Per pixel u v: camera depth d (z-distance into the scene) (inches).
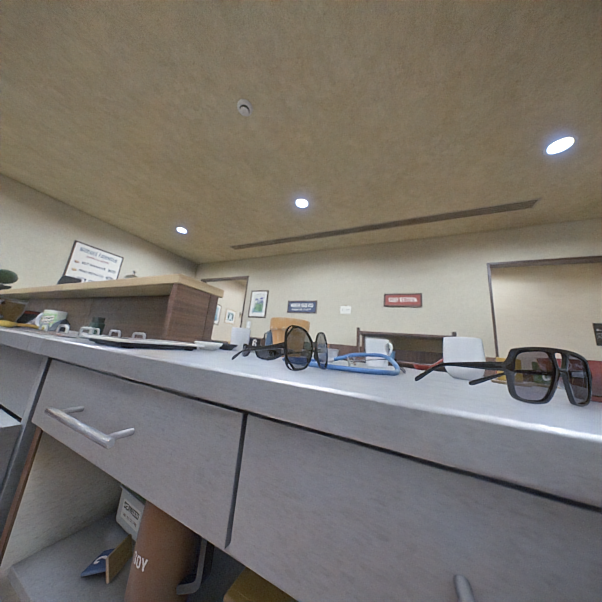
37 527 18.91
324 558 7.39
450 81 49.73
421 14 40.55
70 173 92.42
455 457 6.29
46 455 19.42
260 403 9.35
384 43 44.78
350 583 6.94
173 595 15.03
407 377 17.00
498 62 45.86
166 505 10.65
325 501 7.78
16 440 19.79
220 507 9.43
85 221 122.60
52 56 52.62
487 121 57.03
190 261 182.33
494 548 5.82
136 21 45.25
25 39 49.96
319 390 8.42
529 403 9.31
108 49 50.23
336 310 125.04
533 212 87.72
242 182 87.52
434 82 50.20
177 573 15.29
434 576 6.18
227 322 218.60
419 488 6.76
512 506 5.86
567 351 10.08
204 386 10.89
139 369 13.40
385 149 67.54
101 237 128.99
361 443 7.93
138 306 47.05
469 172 72.57
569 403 10.99
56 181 98.51
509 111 54.34
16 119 70.09
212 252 160.40
